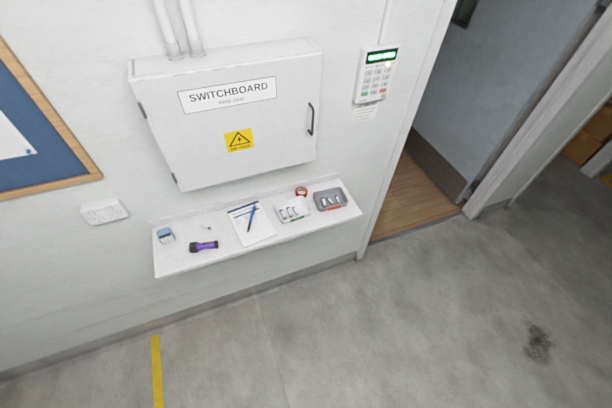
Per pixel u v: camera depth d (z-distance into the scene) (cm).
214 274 152.0
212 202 111.7
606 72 145.4
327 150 113.6
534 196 250.9
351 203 118.9
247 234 107.3
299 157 95.4
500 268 205.2
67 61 63.1
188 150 78.1
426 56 96.5
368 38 84.9
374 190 148.1
